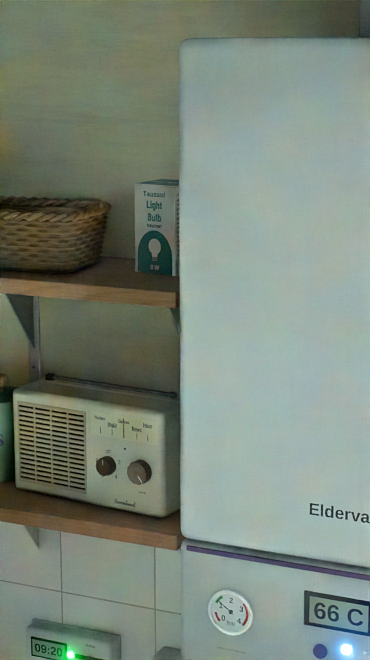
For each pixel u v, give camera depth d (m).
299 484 1.465
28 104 1.866
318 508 1.461
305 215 1.403
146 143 1.803
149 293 1.617
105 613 1.965
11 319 1.944
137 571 1.929
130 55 1.789
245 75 1.401
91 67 1.815
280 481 1.473
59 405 1.767
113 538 1.704
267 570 1.505
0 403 1.837
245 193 1.426
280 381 1.451
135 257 1.734
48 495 1.811
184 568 1.549
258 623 1.523
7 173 1.901
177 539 1.668
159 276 1.704
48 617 2.008
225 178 1.432
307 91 1.377
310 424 1.446
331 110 1.370
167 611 1.921
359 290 1.394
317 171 1.389
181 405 1.508
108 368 1.894
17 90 1.869
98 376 1.903
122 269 1.754
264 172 1.413
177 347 1.843
